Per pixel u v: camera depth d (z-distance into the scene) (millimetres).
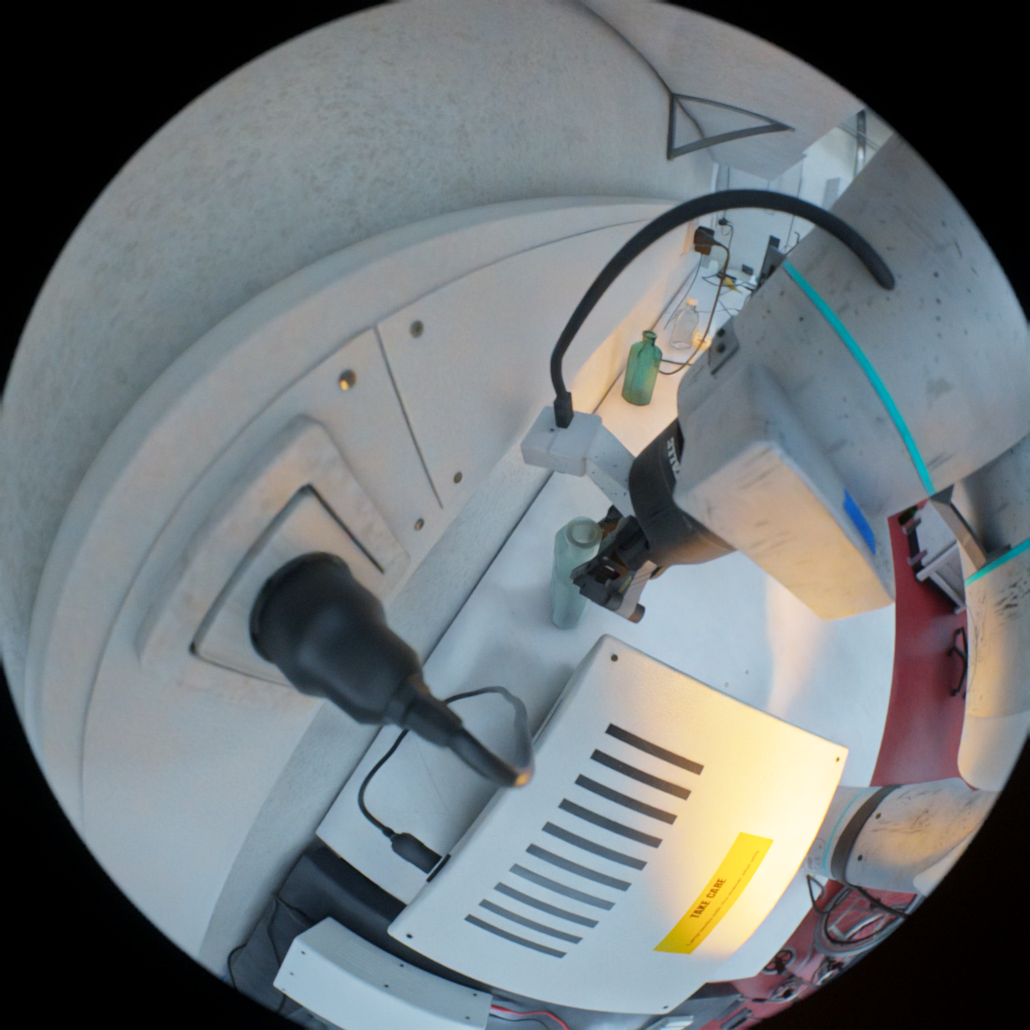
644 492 156
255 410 59
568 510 502
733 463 66
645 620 410
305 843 246
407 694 68
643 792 167
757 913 85
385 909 198
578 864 142
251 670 68
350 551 94
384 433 102
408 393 103
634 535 194
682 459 90
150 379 57
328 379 73
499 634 409
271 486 63
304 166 56
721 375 92
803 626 382
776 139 201
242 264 67
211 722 63
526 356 161
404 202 110
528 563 459
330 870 218
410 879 236
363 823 275
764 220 1093
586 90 113
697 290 1079
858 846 90
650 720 194
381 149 75
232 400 52
